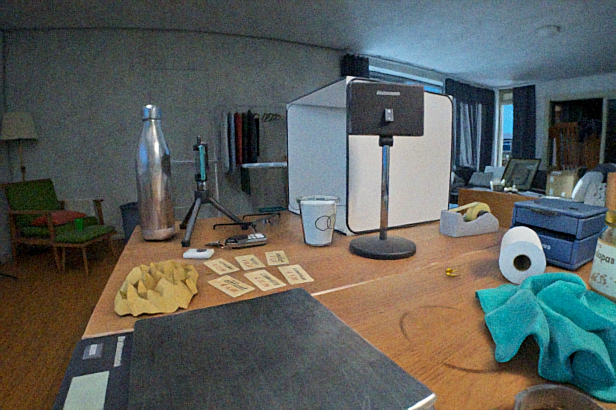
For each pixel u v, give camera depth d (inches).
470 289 14.81
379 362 7.81
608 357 7.32
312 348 8.56
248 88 148.47
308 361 7.95
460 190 47.42
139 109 126.73
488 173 201.88
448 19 118.15
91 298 71.87
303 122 36.73
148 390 6.47
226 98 144.48
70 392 6.42
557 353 8.68
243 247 22.75
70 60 107.81
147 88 126.42
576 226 15.62
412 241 22.35
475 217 26.00
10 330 52.42
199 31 131.30
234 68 143.09
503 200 41.86
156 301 12.81
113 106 121.01
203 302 13.98
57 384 39.83
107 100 119.22
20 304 64.39
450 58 171.50
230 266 18.80
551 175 151.54
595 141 169.19
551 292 10.29
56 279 82.54
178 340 8.73
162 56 126.31
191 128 139.67
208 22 122.41
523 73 183.75
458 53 161.03
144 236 24.26
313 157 38.25
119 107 122.35
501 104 234.07
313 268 18.59
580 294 10.04
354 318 12.60
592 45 118.05
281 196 168.28
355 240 22.76
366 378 7.19
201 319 10.07
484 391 7.77
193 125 139.82
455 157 222.45
